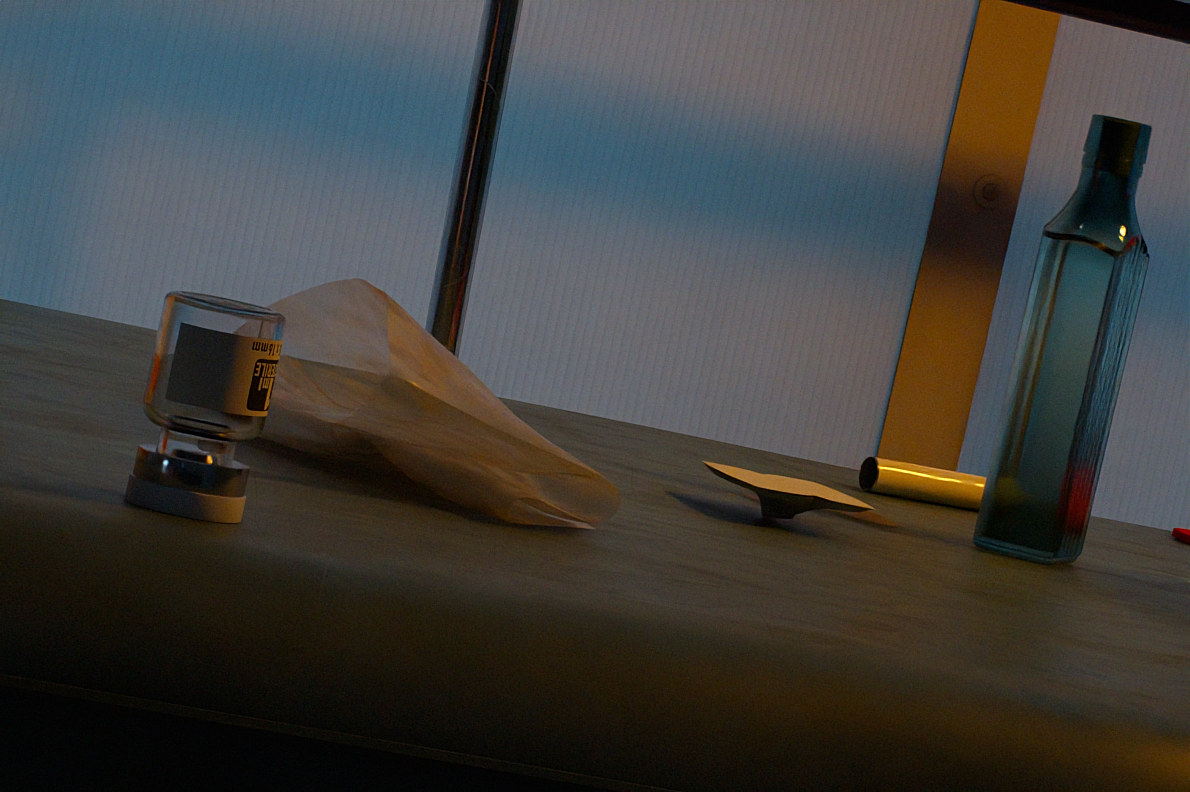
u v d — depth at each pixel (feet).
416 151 5.236
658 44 5.294
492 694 2.577
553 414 4.497
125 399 3.509
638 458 4.124
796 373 5.397
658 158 5.314
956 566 3.637
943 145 5.405
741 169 5.343
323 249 5.224
